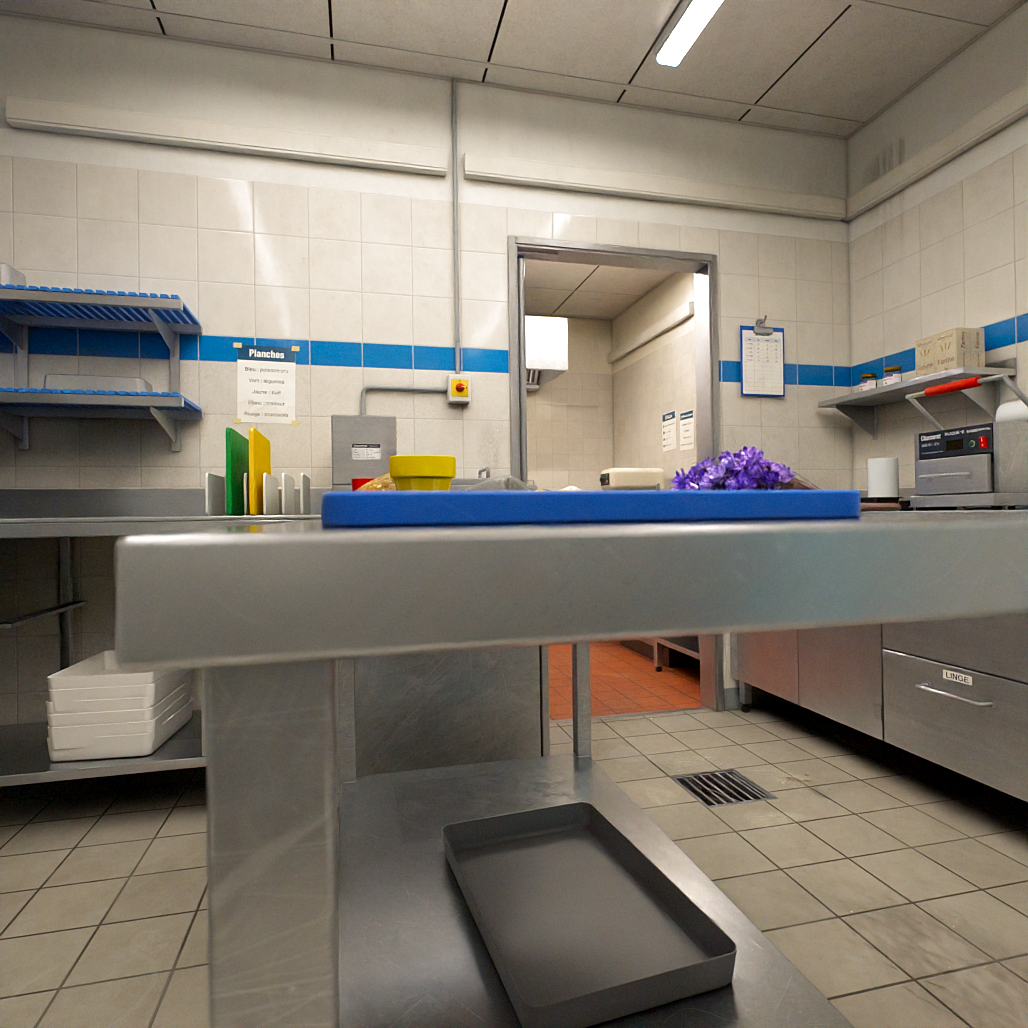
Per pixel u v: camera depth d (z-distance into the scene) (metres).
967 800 1.994
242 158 2.461
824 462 3.069
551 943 0.977
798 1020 0.826
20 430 2.249
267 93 2.485
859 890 1.530
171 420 2.332
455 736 1.979
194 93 2.423
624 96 2.774
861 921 1.415
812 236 3.064
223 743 0.209
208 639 0.190
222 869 0.209
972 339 2.365
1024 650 1.639
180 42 2.413
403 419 2.598
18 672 2.270
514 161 2.671
